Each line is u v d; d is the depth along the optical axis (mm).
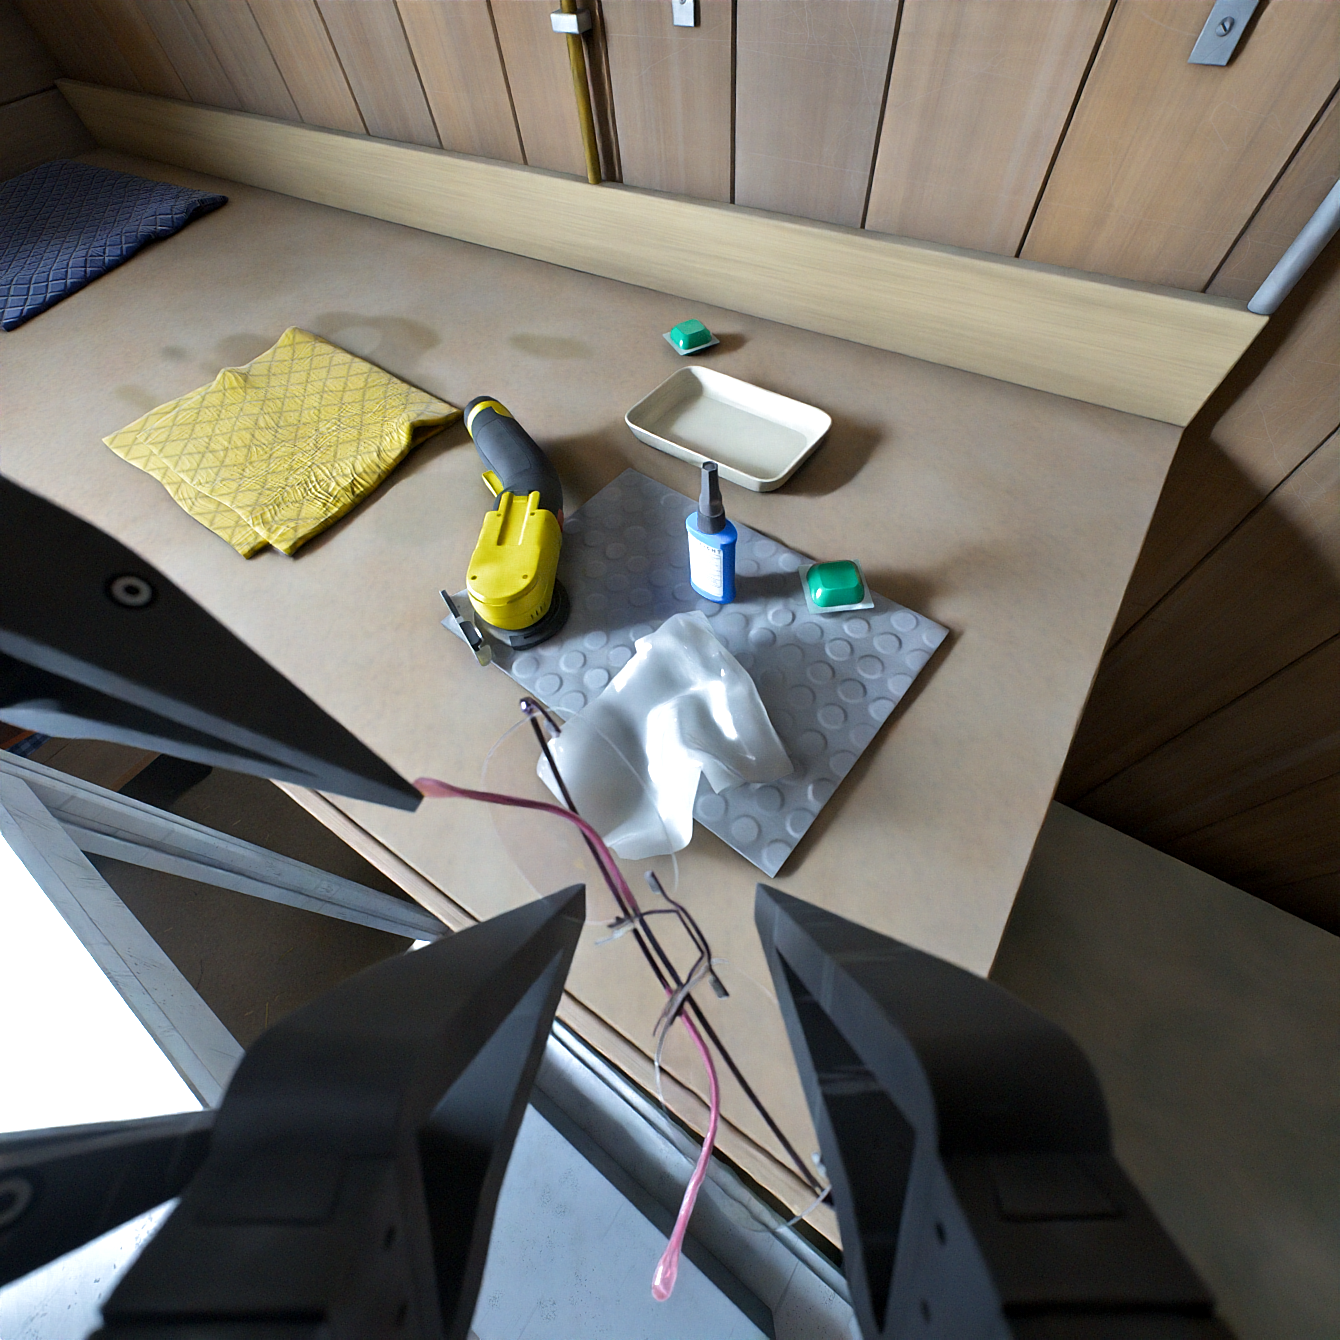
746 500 481
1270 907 621
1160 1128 533
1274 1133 526
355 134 757
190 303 735
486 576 387
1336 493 484
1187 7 349
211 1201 54
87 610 79
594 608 426
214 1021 317
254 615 451
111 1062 267
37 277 774
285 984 1149
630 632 412
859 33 436
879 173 492
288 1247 51
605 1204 752
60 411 624
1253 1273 481
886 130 469
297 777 107
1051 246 466
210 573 479
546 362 610
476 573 389
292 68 744
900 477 483
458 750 378
